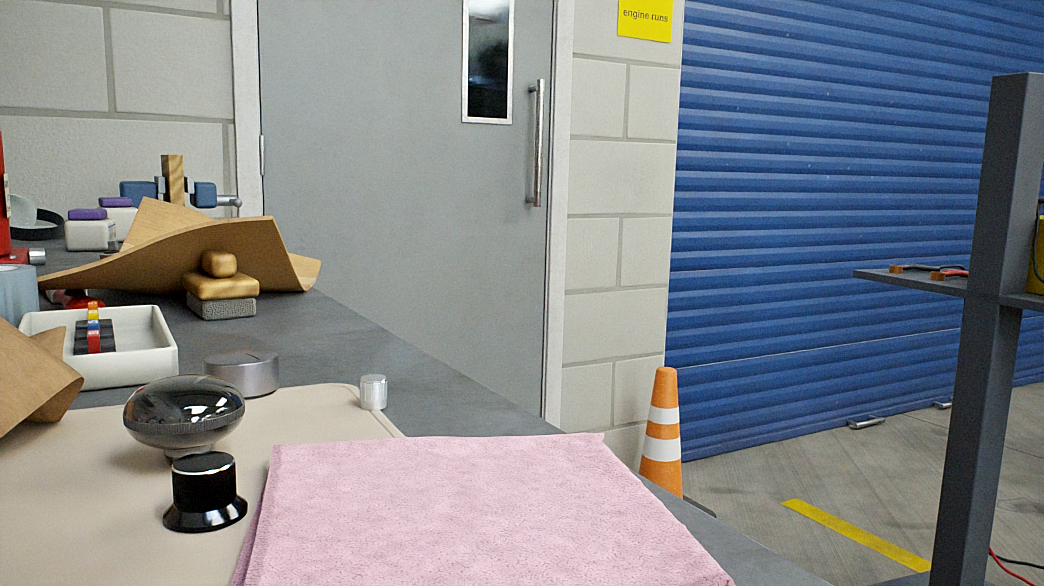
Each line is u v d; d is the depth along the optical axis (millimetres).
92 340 449
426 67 1908
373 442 335
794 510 2349
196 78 1652
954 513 1675
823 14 2776
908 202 3174
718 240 2670
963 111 3284
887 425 3176
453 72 1946
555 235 2162
